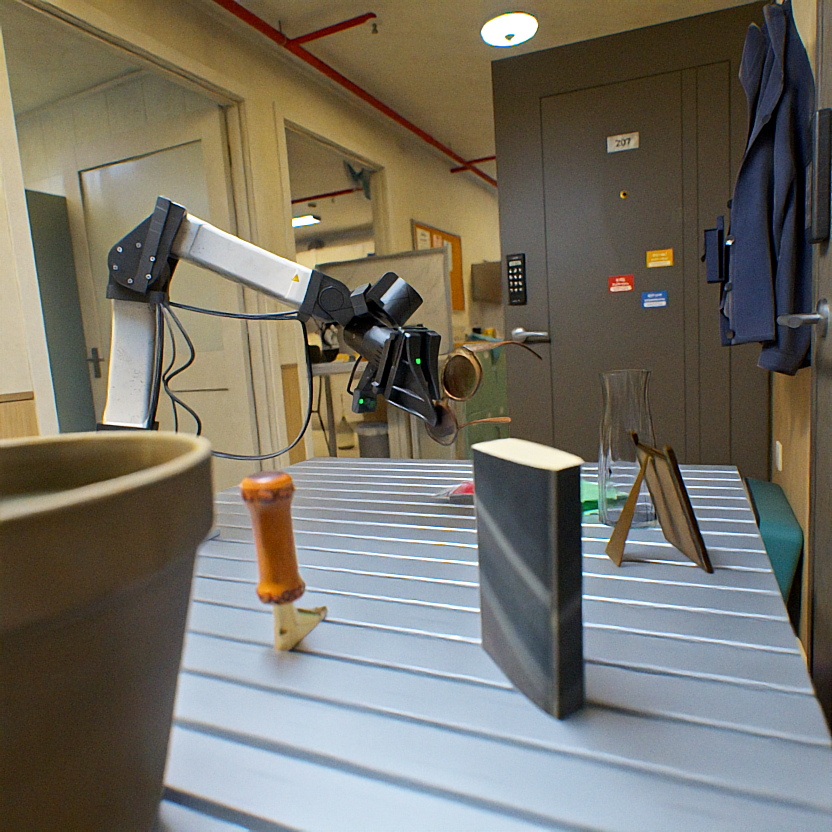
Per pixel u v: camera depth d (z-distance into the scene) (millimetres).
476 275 5021
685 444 2327
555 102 2309
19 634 221
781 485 1949
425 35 2681
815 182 958
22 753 240
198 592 674
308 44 2689
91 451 417
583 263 2357
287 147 4044
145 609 275
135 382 796
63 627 239
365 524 893
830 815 325
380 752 390
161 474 267
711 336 2246
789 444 1768
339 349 3869
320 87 3031
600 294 2353
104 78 2878
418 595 625
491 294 4990
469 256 4991
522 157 2376
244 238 2615
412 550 760
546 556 401
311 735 412
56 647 238
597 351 2386
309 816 341
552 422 2483
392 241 3707
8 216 1644
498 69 2360
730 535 743
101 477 417
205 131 2566
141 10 2056
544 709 418
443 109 3563
